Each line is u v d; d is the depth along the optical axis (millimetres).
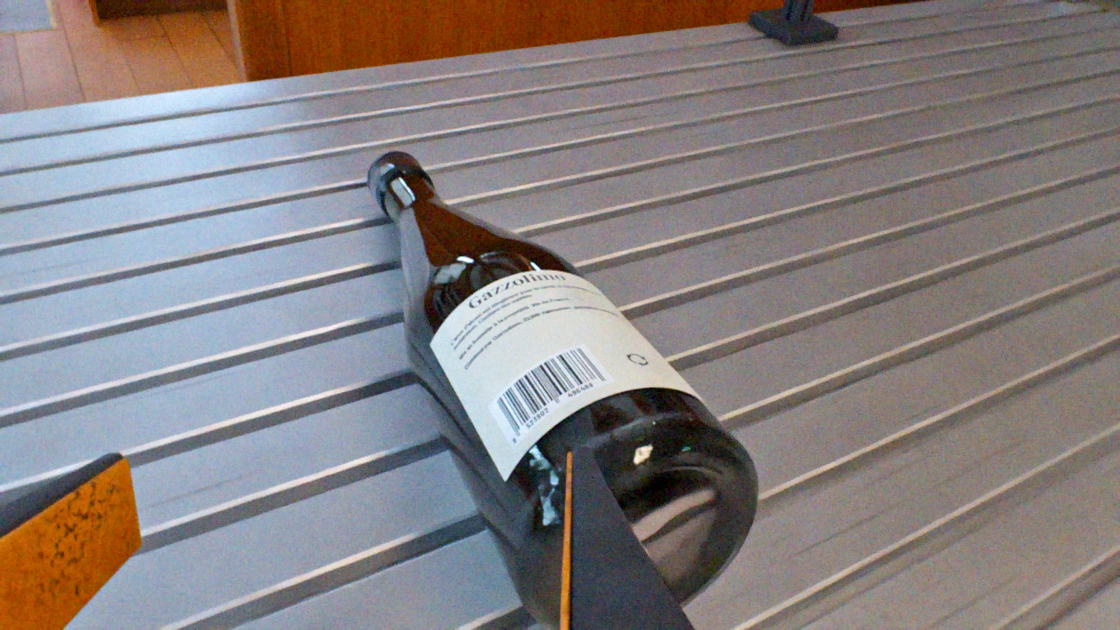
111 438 325
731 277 451
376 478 321
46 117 522
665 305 436
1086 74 759
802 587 299
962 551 318
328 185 488
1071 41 830
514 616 287
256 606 281
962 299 452
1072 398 395
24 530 132
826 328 421
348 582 298
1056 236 527
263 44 897
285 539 296
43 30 2484
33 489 309
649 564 113
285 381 358
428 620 276
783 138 599
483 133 556
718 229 489
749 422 378
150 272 418
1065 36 856
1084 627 296
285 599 287
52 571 138
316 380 360
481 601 284
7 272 399
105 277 407
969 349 418
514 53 671
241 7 864
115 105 543
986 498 342
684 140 574
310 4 904
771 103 638
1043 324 441
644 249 466
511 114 583
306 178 491
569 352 254
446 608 281
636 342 268
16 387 341
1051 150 633
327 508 308
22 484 306
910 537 322
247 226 447
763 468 343
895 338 420
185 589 277
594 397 236
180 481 312
